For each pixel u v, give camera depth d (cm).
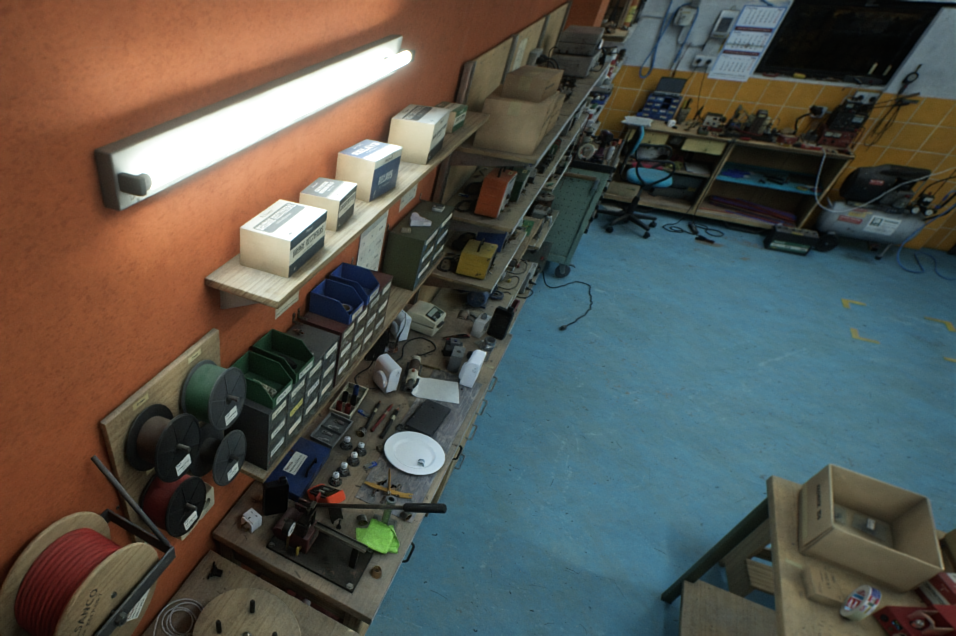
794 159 534.7
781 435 340.7
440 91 216.1
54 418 98.5
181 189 104.5
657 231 554.4
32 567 101.6
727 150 520.6
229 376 126.8
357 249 203.3
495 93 237.8
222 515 188.5
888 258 511.0
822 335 419.8
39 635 101.2
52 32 70.8
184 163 90.2
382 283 194.2
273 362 149.0
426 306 266.6
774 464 323.0
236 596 159.5
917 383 377.5
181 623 167.8
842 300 456.8
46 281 85.2
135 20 81.0
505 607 257.3
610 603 258.7
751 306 450.4
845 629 162.2
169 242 107.5
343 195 136.0
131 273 101.4
